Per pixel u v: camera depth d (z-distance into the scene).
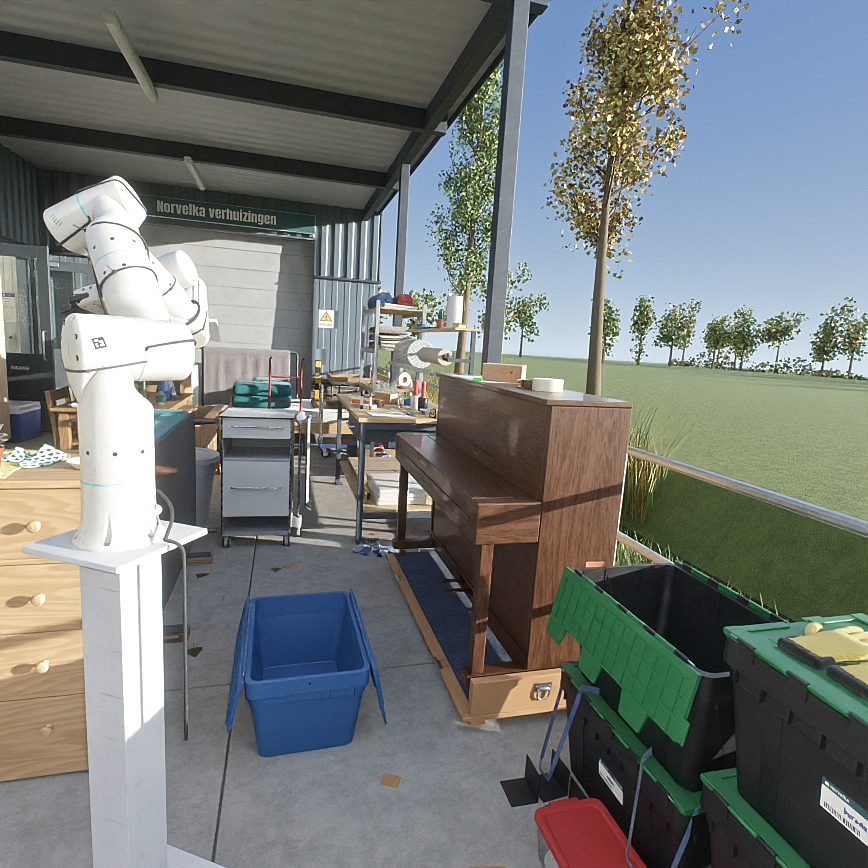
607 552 2.070
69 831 1.492
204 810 1.583
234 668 1.927
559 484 1.963
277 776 1.721
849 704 0.906
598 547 2.055
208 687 2.130
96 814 1.112
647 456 2.334
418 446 2.877
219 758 1.779
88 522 0.989
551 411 1.905
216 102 5.231
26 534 1.524
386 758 1.824
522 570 2.131
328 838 1.519
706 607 1.696
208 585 2.985
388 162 6.666
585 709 1.653
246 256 9.019
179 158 6.440
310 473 5.581
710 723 1.249
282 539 3.726
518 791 1.716
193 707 2.012
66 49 4.290
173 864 1.404
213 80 4.592
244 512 3.484
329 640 2.344
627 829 1.503
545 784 1.751
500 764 1.828
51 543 1.004
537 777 1.682
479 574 1.953
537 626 2.042
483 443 2.540
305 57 4.286
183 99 5.210
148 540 1.025
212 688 2.126
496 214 3.334
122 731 1.056
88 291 1.460
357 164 6.814
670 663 1.261
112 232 1.079
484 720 1.974
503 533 1.936
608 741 1.535
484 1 3.456
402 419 3.669
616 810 1.551
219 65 4.501
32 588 1.552
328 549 3.600
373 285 9.420
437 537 3.293
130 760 1.075
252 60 4.385
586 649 1.555
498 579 2.364
